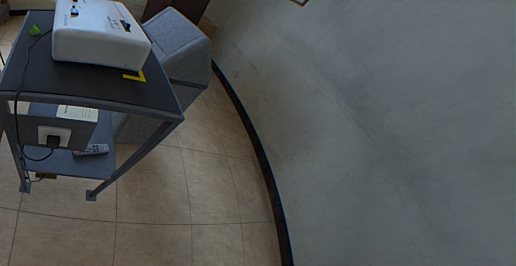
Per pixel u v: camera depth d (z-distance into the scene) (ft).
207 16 4.325
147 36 0.959
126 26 0.955
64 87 1.139
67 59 1.191
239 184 2.708
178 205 2.883
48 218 3.192
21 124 1.461
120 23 1.024
